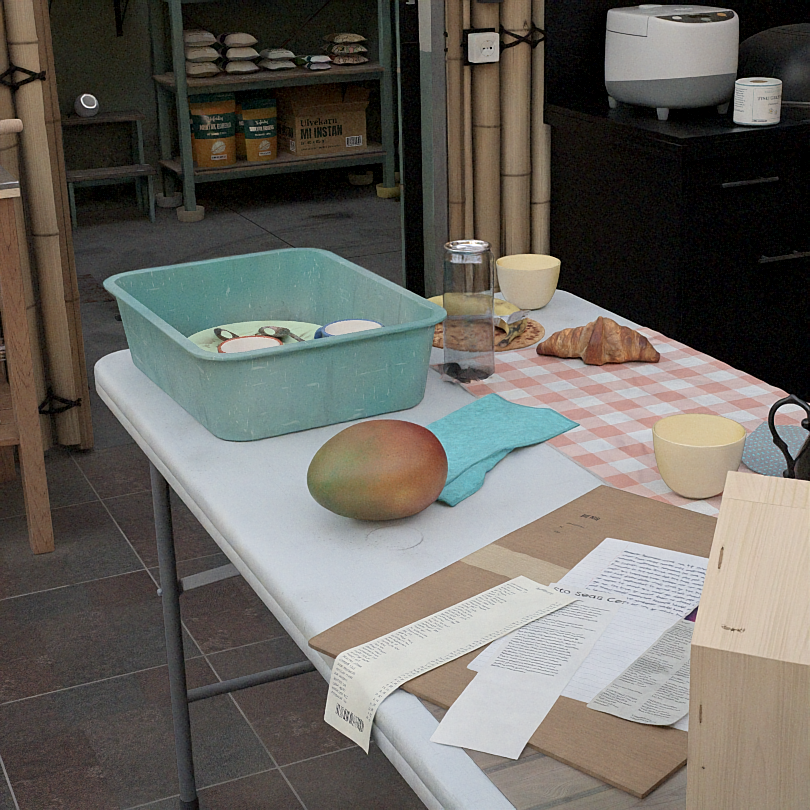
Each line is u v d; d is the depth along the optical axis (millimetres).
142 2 6105
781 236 3554
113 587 2963
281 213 6154
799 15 4092
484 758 1071
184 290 1992
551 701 1133
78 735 2456
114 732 2462
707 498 1500
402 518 1474
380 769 2343
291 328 2006
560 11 3774
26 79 3298
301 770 2345
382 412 1750
